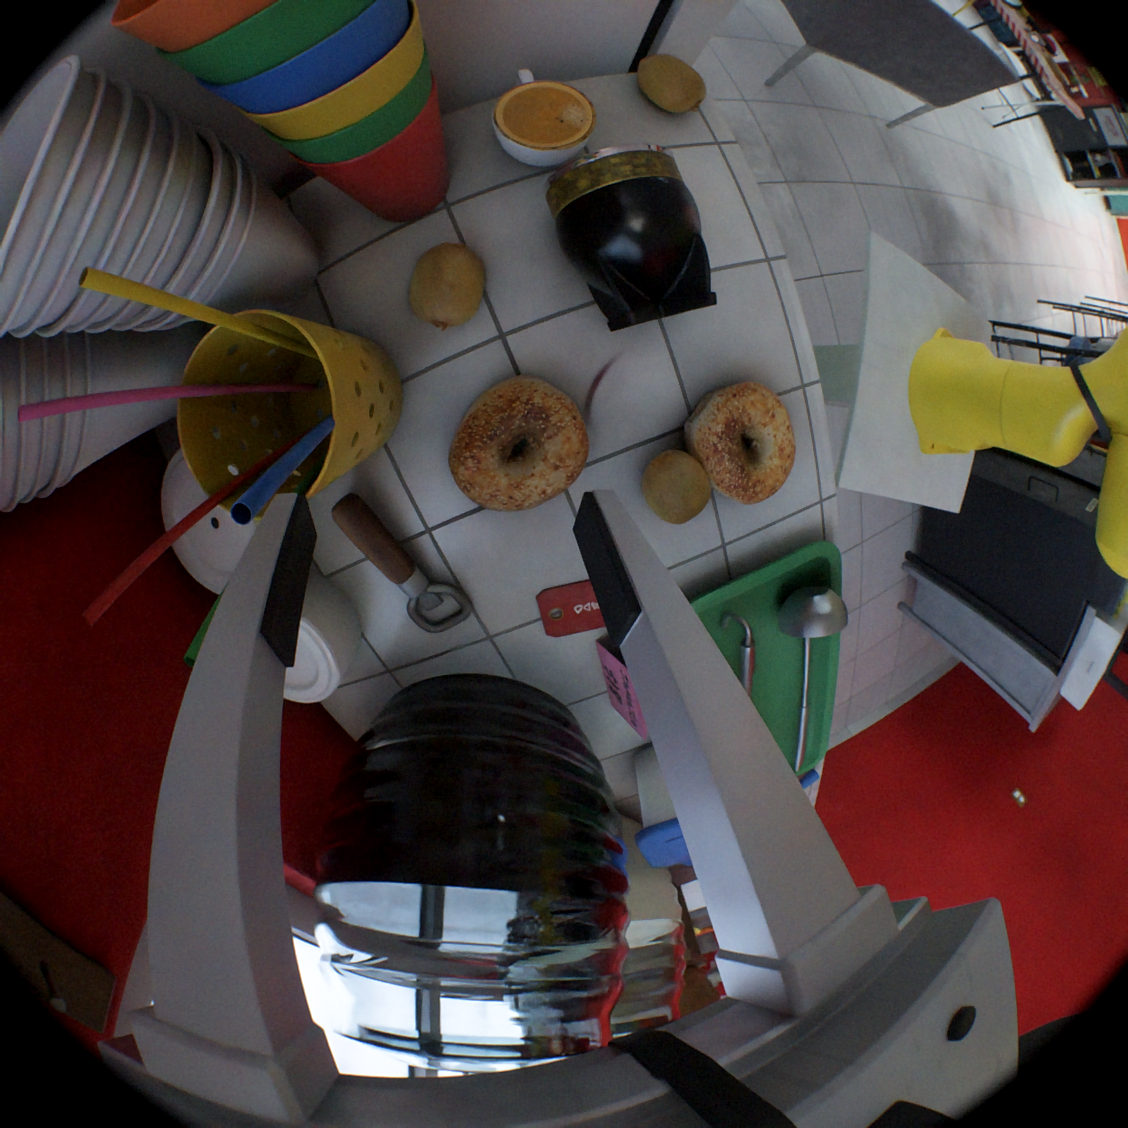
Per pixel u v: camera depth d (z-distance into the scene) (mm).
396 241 218
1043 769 822
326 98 64
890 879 967
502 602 332
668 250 174
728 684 59
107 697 133
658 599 70
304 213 195
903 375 372
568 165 154
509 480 262
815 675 410
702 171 214
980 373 272
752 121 732
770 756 51
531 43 138
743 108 710
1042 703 630
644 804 349
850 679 1671
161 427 234
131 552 193
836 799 1498
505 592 328
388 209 183
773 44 554
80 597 135
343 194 195
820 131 728
